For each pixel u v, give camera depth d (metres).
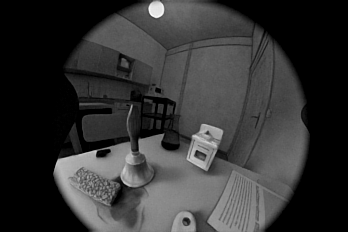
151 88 2.201
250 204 0.099
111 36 0.887
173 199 0.120
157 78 2.573
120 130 0.521
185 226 0.065
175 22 1.087
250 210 0.086
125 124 0.545
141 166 0.137
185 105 2.313
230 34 1.064
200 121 2.121
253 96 0.962
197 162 0.233
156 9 0.465
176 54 2.159
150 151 0.261
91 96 1.113
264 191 0.122
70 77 0.657
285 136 0.241
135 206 0.090
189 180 0.173
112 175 0.131
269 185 0.142
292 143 0.182
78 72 0.728
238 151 1.112
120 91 1.720
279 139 0.288
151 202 0.106
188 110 2.282
